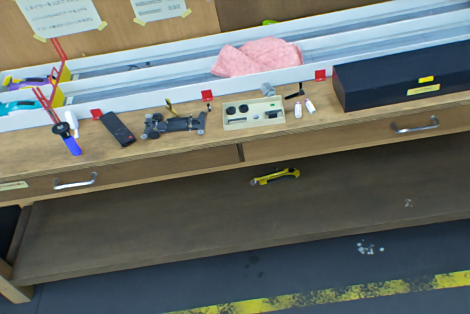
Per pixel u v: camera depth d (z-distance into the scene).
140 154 1.074
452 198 1.496
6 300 1.675
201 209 1.627
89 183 1.138
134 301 1.585
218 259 1.650
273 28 1.308
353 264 1.553
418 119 1.112
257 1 1.317
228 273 1.603
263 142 1.127
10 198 1.206
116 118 1.157
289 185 1.642
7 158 1.137
